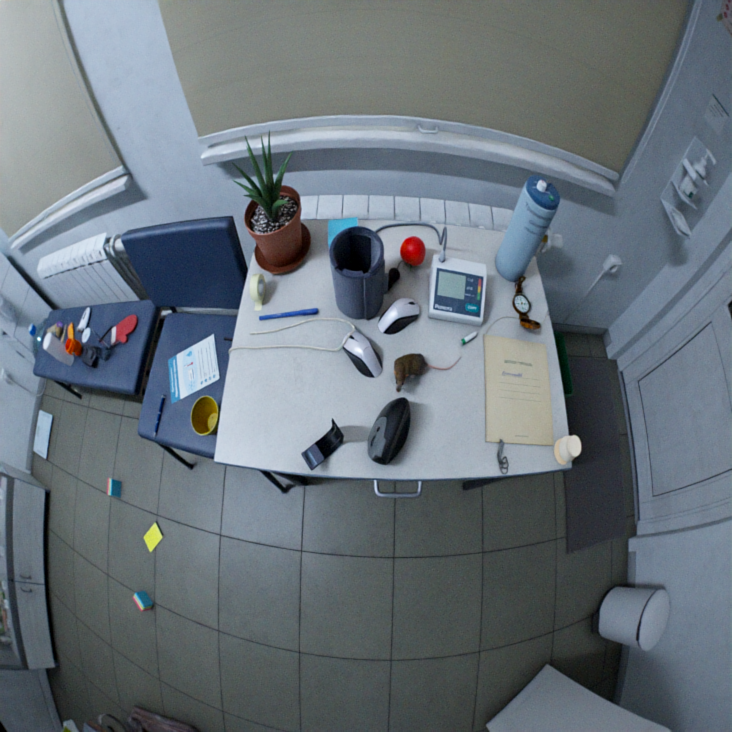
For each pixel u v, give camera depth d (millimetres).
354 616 1056
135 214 896
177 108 606
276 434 589
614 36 353
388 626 1041
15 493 741
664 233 815
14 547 610
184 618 988
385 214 867
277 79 586
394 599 1084
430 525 1195
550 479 1246
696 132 419
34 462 1137
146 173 760
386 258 741
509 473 562
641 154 600
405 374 586
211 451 833
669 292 941
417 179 867
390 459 560
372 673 960
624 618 771
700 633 387
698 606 469
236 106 631
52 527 1008
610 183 718
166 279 826
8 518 624
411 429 596
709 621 364
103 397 1354
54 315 1058
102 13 267
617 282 1130
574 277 1156
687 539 674
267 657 966
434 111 662
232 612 1030
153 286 850
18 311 916
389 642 1014
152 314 1043
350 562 1140
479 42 493
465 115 660
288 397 616
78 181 664
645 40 308
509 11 412
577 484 1223
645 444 1170
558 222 928
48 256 888
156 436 840
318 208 870
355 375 634
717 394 679
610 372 1436
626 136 564
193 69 513
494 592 1078
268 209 616
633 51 355
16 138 346
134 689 757
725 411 619
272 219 646
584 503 1187
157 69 488
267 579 1098
